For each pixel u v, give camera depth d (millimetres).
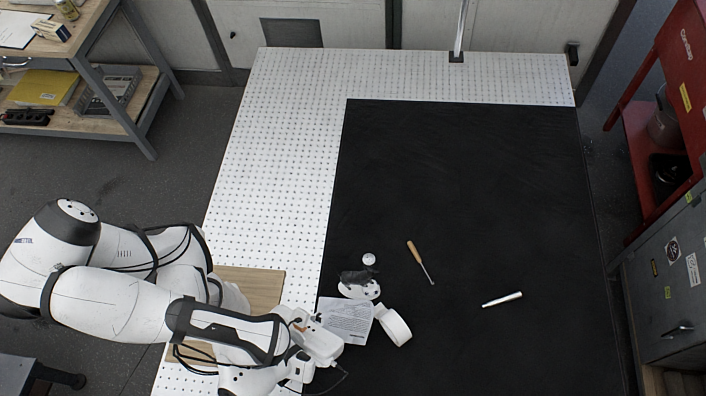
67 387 1931
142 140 2394
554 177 1506
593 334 1238
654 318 1578
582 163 1527
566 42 2195
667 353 1488
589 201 1451
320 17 2260
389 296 1333
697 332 1338
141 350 1995
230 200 1545
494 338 1251
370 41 2349
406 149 1606
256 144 1663
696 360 1505
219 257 1436
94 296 695
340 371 1233
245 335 821
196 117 2693
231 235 1474
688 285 1401
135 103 2446
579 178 1498
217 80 2769
